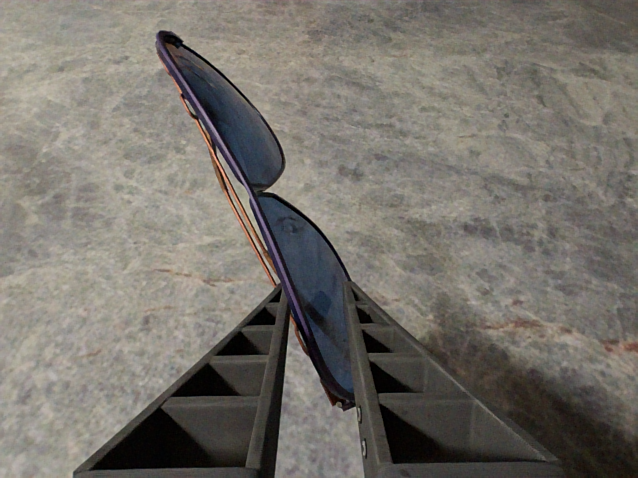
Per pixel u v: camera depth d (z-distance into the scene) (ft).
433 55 1.364
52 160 1.016
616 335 0.833
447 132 1.153
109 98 1.157
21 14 1.369
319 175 1.036
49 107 1.123
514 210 1.005
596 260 0.934
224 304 0.825
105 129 1.087
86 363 0.746
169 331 0.788
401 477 0.205
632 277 0.913
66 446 0.671
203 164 1.036
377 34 1.419
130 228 0.916
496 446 0.249
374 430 0.237
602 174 1.091
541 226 0.981
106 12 1.404
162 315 0.805
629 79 1.344
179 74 0.423
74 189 0.969
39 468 0.652
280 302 0.417
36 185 0.970
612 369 0.793
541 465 0.211
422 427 0.269
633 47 1.456
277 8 1.480
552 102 1.255
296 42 1.365
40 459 0.659
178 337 0.782
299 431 0.702
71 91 1.165
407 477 0.205
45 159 1.017
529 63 1.367
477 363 0.785
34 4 1.407
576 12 1.578
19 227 0.902
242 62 1.286
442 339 0.808
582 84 1.315
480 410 0.259
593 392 0.766
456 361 0.785
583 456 0.704
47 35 1.310
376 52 1.357
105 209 0.941
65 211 0.932
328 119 1.157
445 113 1.199
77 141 1.057
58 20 1.361
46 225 0.908
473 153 1.110
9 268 0.845
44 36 1.306
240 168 0.406
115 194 0.967
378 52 1.357
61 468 0.654
